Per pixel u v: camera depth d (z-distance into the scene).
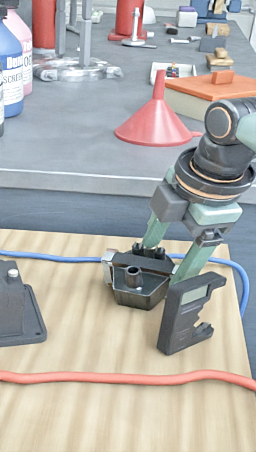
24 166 0.862
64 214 0.898
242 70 1.523
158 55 1.642
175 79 1.152
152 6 2.501
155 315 0.706
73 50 1.642
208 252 0.627
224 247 0.865
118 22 1.794
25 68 1.159
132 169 0.874
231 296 0.751
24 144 0.945
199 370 0.599
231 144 0.545
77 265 0.799
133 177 0.849
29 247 0.835
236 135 0.513
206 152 0.552
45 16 1.540
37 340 0.645
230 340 0.671
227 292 0.759
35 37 1.575
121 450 0.525
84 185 0.858
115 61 1.543
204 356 0.644
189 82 1.136
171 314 0.610
